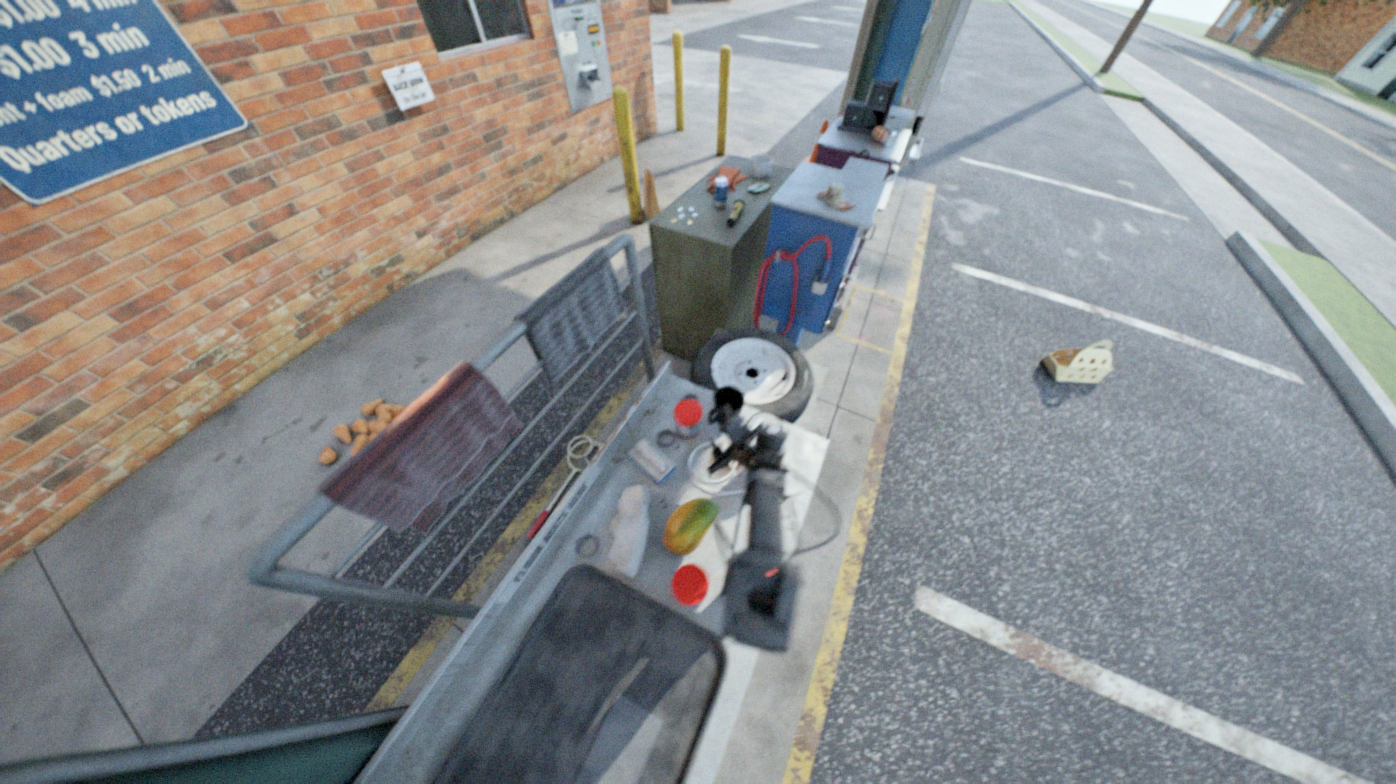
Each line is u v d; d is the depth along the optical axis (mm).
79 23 1099
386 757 562
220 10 1392
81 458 1463
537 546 779
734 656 708
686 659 699
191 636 1264
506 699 648
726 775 1126
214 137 1528
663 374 1085
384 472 694
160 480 1633
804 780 1121
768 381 1384
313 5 1643
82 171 1230
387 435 692
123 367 1510
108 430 1521
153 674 1178
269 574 568
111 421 1522
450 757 582
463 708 640
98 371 1441
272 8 1527
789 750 1168
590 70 3315
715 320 1846
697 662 697
